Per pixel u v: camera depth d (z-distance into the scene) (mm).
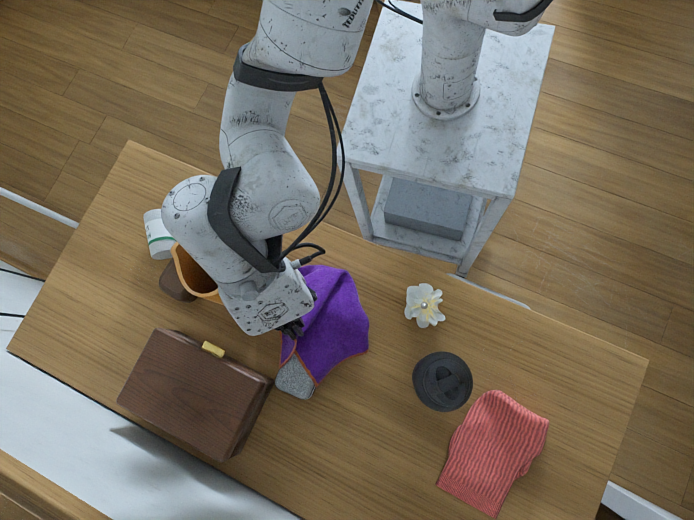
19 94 1970
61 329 847
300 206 451
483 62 884
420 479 722
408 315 768
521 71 871
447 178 840
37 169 1875
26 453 557
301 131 1778
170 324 826
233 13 1938
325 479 738
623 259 1535
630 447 1409
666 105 1637
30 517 433
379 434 744
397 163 857
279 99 493
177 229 445
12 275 1564
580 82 1693
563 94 1690
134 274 855
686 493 1366
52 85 1961
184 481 675
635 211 1566
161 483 638
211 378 719
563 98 1687
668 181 1576
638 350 1468
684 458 1386
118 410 801
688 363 1443
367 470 734
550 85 1704
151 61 1932
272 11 358
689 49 1674
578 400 722
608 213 1575
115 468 620
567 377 731
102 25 2002
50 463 560
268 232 470
